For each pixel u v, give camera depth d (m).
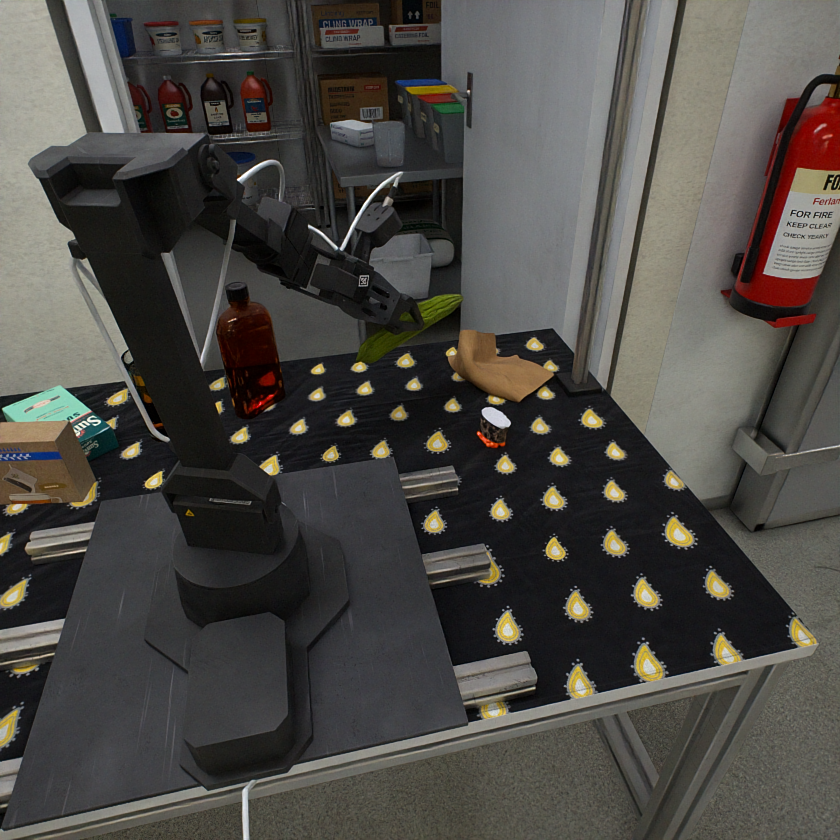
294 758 0.508
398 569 0.677
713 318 1.409
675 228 1.252
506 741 1.282
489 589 0.697
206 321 2.918
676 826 0.899
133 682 0.574
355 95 3.656
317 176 4.201
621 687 0.598
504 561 0.730
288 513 0.636
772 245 1.173
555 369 1.084
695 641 0.637
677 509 0.794
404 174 2.141
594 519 0.783
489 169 1.776
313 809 1.185
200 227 4.056
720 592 0.687
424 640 0.604
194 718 0.489
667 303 1.356
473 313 2.163
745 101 1.133
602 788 1.204
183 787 0.498
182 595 0.593
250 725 0.483
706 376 1.509
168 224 0.394
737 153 1.189
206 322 2.909
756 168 1.216
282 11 3.677
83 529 0.747
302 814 1.178
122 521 0.747
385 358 1.129
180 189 0.379
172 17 3.575
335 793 1.207
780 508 1.696
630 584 0.698
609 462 0.874
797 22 1.073
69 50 0.904
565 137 1.285
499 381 1.003
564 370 1.081
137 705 0.555
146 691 0.566
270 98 3.651
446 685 0.565
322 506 0.761
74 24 0.837
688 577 0.705
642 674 0.608
